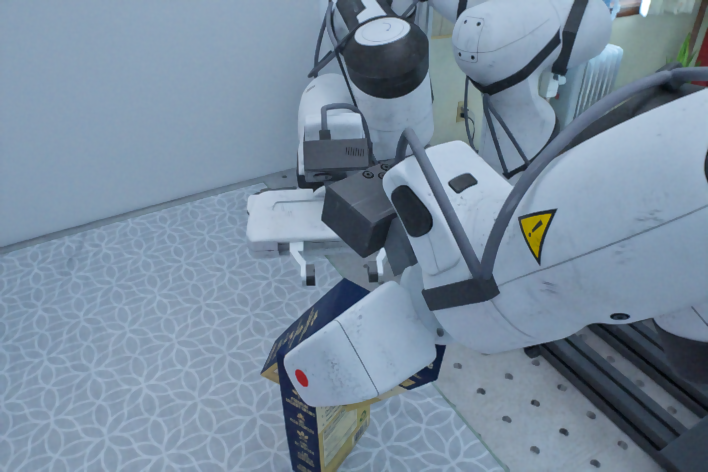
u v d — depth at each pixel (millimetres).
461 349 777
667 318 291
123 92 952
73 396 707
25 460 629
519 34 688
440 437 658
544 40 705
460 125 2842
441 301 292
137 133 1003
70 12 845
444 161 317
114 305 853
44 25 835
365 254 354
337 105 582
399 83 602
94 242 992
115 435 660
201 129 1063
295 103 1138
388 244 361
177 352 773
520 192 247
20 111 882
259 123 1120
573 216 222
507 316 268
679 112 199
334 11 766
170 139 1042
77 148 961
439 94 2661
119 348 778
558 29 709
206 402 702
